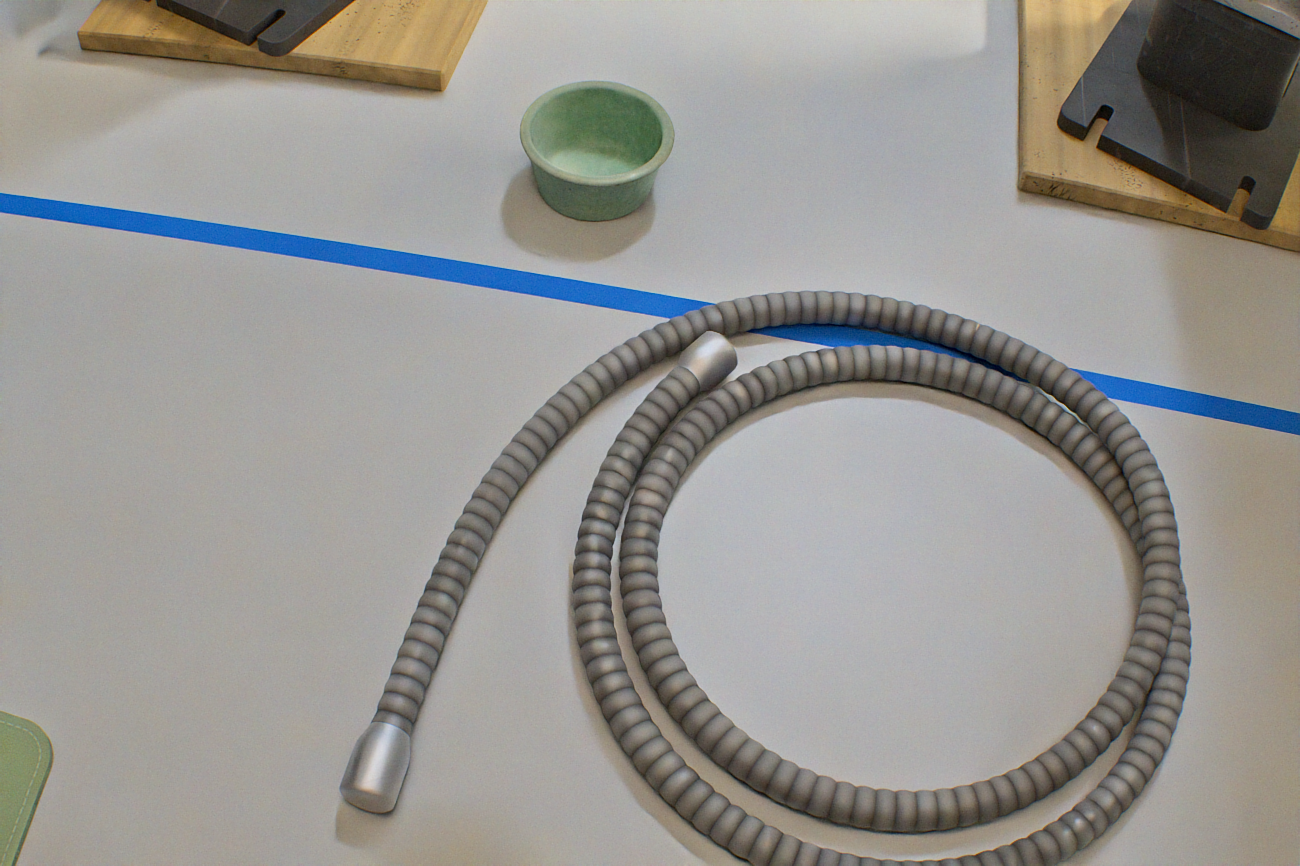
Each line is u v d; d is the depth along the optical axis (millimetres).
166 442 573
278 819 476
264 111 700
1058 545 559
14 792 469
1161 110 695
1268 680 523
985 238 663
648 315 624
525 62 729
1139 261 660
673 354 604
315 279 630
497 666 518
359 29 721
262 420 581
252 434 577
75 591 527
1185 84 696
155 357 600
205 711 500
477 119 700
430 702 508
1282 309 646
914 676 521
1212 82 685
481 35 742
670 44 742
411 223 654
